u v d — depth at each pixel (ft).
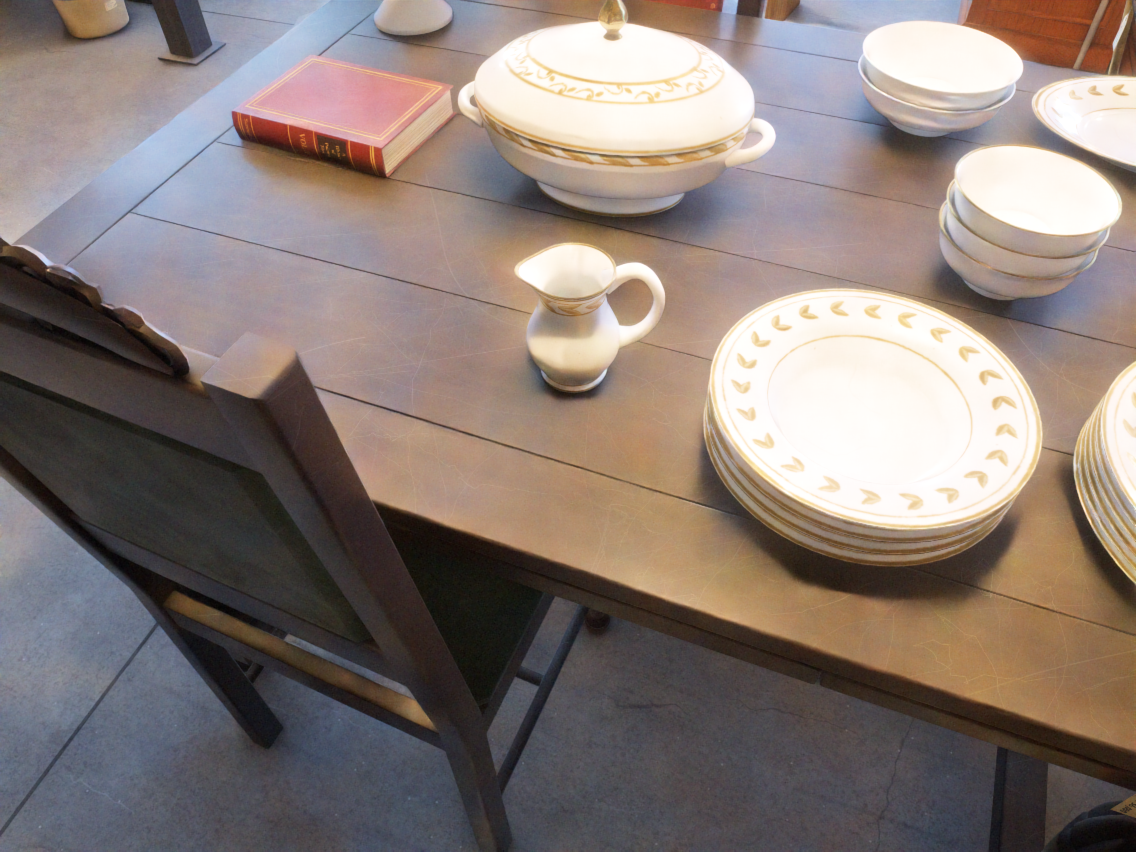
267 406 1.143
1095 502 1.854
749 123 2.504
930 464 1.859
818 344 2.045
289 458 1.243
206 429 1.336
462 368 2.313
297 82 3.162
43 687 4.286
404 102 3.039
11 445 2.028
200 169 3.003
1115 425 1.852
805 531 1.748
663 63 2.423
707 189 2.842
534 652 4.371
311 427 1.256
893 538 1.679
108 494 1.993
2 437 2.001
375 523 1.550
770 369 1.964
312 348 2.379
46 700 4.240
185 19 8.552
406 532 2.081
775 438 1.803
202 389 1.230
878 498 1.688
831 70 3.376
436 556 2.960
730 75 2.496
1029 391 1.866
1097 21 7.943
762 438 1.797
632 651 4.362
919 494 1.695
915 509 1.664
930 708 1.750
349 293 2.531
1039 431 1.789
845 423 1.943
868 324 2.040
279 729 4.089
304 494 1.333
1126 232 2.653
